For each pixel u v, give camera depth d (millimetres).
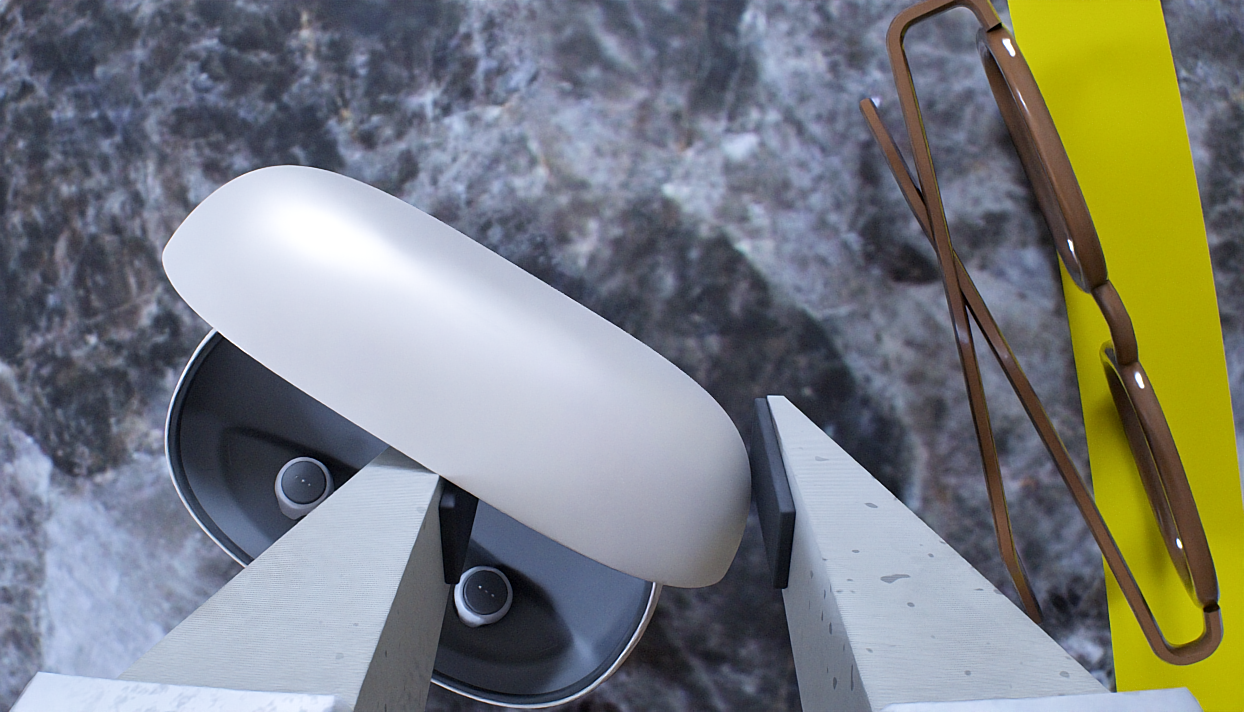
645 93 208
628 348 152
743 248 209
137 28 206
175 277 137
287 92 207
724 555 146
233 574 208
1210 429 211
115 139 206
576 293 208
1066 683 91
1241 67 210
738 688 210
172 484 207
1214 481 211
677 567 139
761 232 209
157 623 208
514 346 136
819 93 209
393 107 207
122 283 207
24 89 206
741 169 208
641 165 208
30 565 207
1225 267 210
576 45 208
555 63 208
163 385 207
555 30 208
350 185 151
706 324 209
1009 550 188
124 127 206
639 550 136
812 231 209
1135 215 210
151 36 206
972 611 103
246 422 199
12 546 207
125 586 207
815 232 209
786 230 209
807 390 209
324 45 207
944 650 97
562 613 200
